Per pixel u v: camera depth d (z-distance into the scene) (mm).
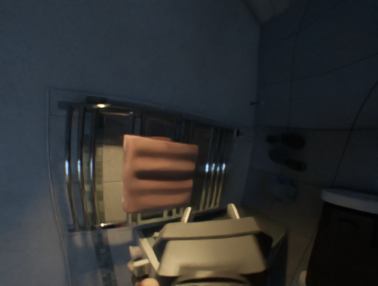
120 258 623
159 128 608
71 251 477
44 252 431
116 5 398
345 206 427
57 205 427
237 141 918
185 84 637
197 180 793
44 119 365
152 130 592
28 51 321
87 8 363
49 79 350
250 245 96
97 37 390
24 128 342
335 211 440
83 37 370
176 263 93
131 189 485
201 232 122
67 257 471
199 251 102
